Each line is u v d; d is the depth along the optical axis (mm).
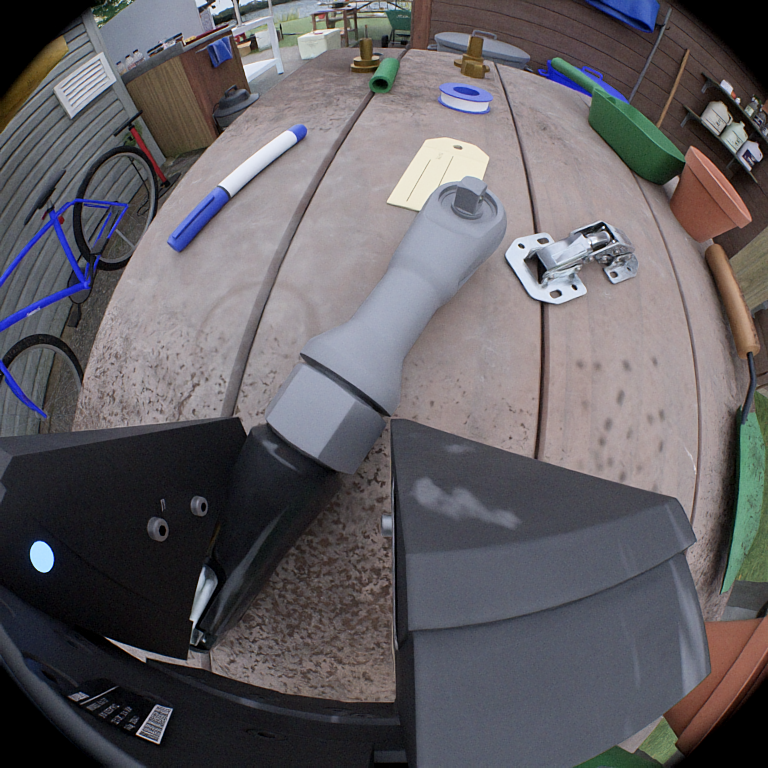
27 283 641
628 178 185
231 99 1034
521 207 161
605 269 148
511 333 139
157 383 132
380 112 192
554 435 126
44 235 654
